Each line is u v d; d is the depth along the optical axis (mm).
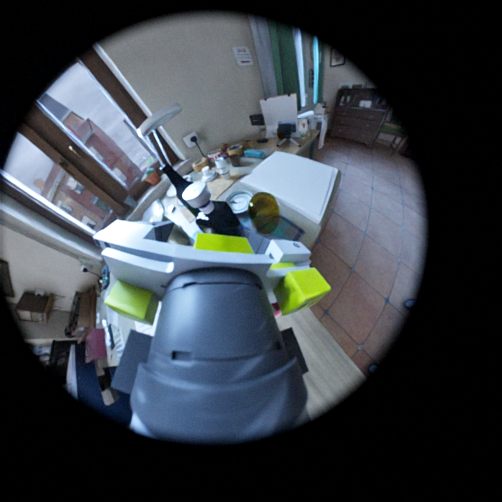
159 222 115
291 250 74
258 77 341
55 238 285
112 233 57
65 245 352
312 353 59
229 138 666
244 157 486
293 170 286
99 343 217
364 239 398
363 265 340
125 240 55
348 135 709
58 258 327
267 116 574
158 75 194
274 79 321
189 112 422
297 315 110
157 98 285
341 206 645
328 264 548
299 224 221
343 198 653
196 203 158
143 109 330
